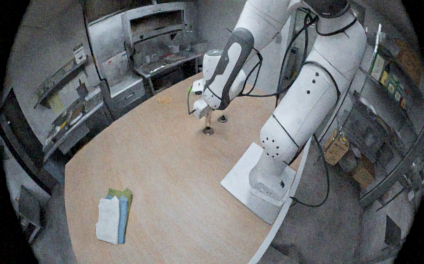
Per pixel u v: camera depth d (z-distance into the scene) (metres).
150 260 0.292
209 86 0.363
